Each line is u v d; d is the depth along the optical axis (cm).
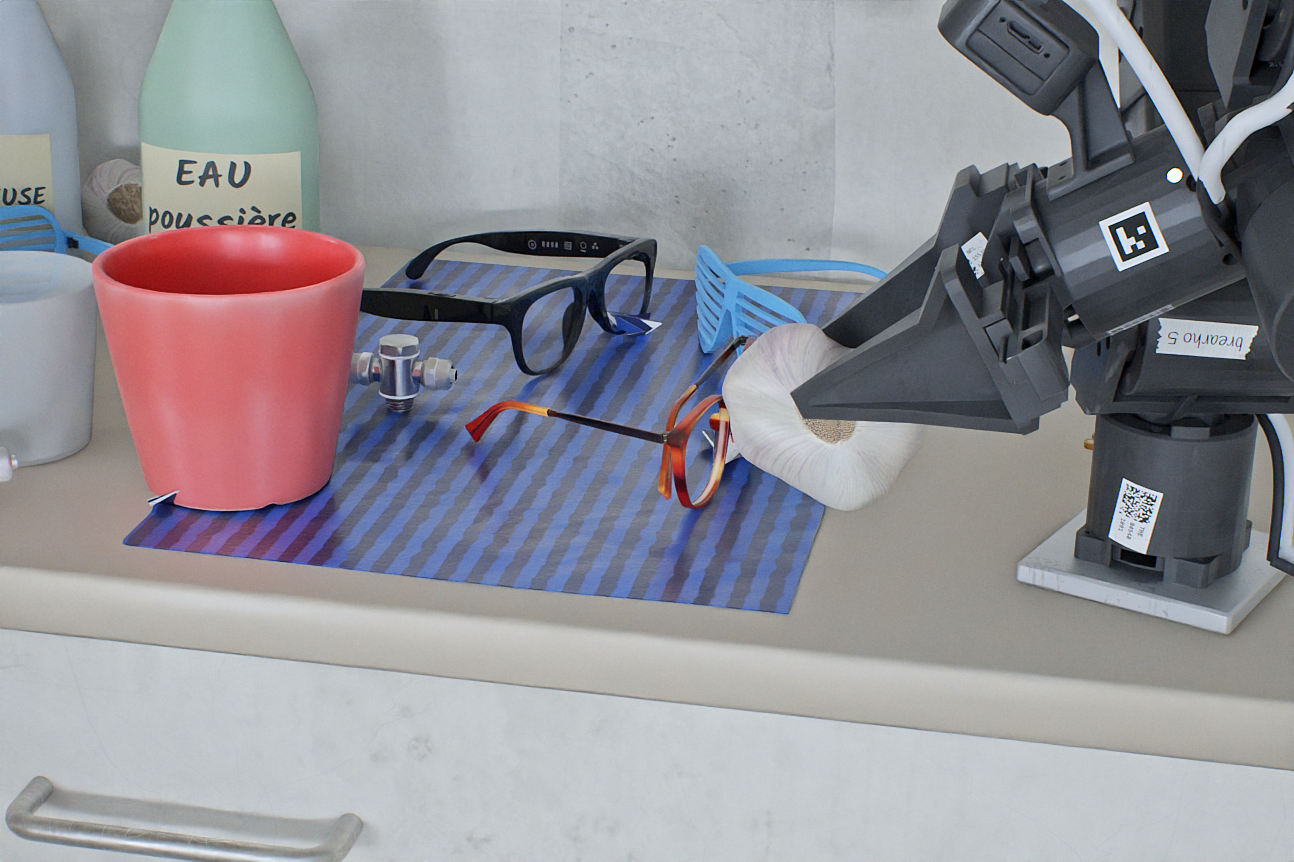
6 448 97.6
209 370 94.8
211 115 118.9
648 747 91.9
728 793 91.9
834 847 91.9
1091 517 93.9
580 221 134.4
